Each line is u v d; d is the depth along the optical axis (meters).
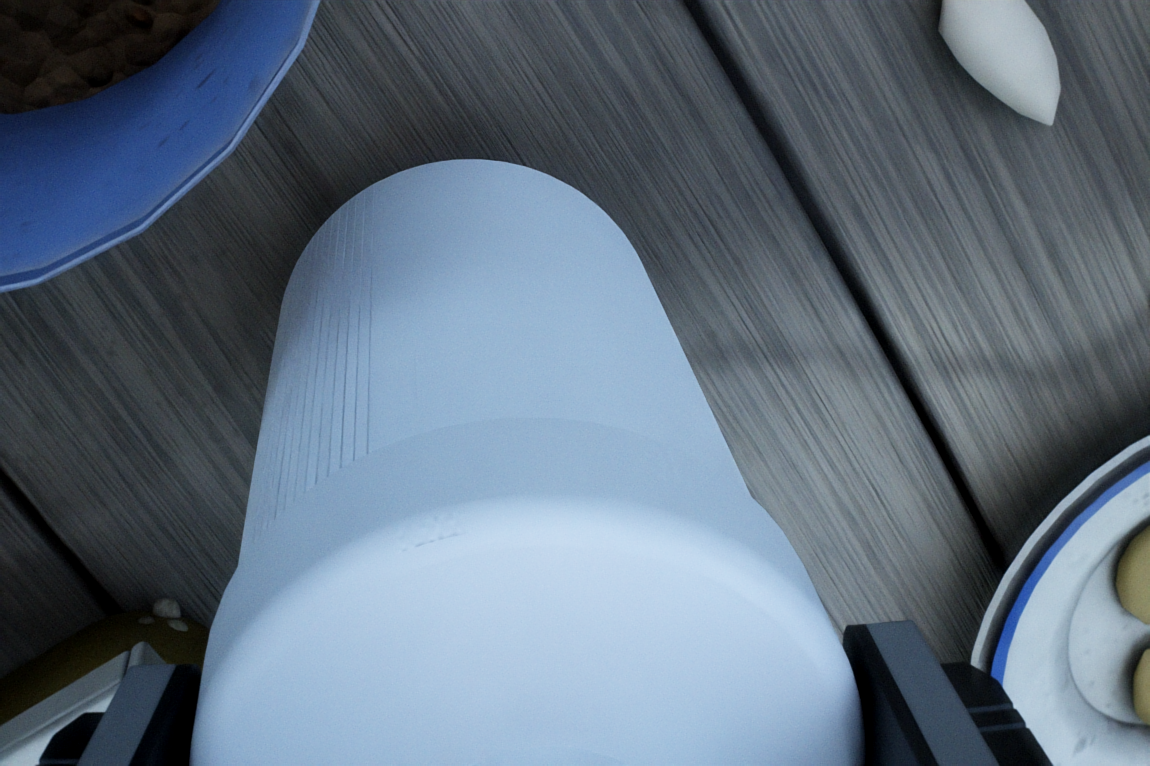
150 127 0.185
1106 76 0.263
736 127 0.260
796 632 0.136
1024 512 0.297
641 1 0.250
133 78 0.205
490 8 0.247
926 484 0.292
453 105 0.253
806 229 0.269
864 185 0.267
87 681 0.213
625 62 0.253
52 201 0.180
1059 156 0.268
